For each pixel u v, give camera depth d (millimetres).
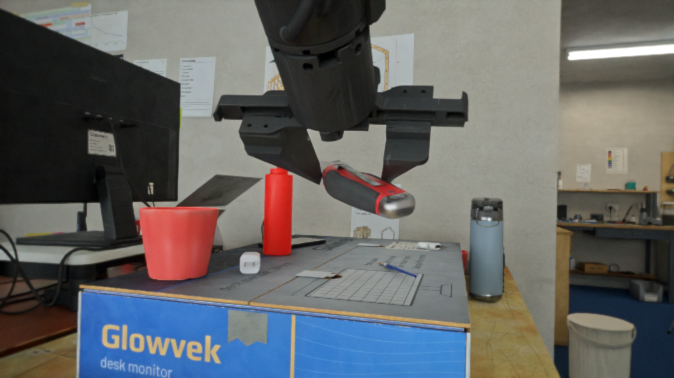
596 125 4961
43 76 915
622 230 4294
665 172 4733
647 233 4227
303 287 547
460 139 1713
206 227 583
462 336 407
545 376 607
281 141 290
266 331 462
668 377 2417
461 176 1710
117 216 1008
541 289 1613
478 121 1693
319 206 1898
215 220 603
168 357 495
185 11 2137
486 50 1687
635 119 4840
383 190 294
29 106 859
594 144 4964
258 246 930
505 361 664
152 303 502
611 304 4083
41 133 885
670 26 3374
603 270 4625
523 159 1639
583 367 2270
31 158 866
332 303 470
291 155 308
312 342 448
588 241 4969
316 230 1901
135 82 1177
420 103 269
